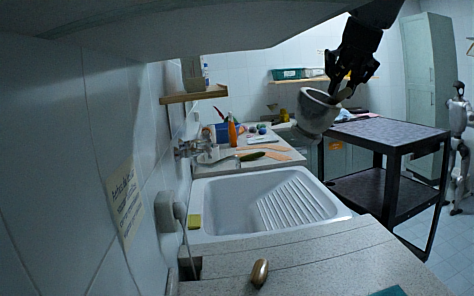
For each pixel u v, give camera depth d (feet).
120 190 1.307
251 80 9.464
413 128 4.602
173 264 2.243
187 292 1.945
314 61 9.520
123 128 1.503
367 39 1.417
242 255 2.410
